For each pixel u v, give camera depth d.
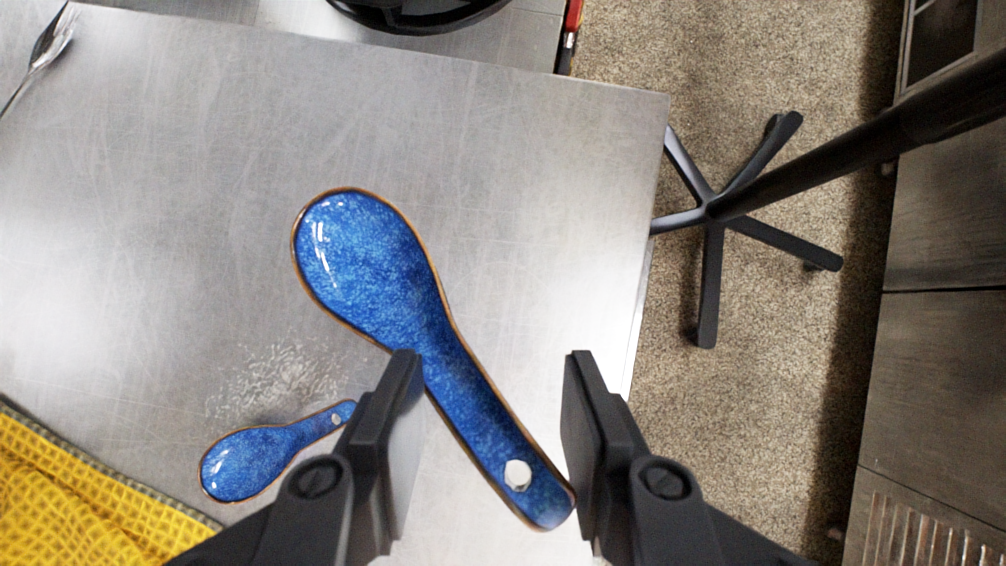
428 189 0.283
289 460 0.258
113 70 0.295
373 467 0.077
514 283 0.278
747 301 1.059
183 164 0.289
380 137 0.286
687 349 1.057
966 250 0.761
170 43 0.295
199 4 0.445
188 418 0.279
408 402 0.095
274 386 0.278
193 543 0.270
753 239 1.068
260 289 0.283
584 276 0.277
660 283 1.068
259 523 0.067
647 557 0.056
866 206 1.065
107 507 0.274
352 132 0.287
